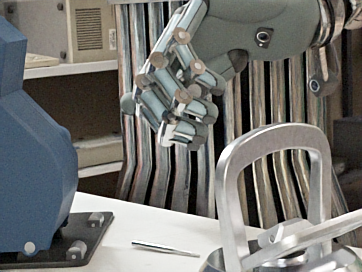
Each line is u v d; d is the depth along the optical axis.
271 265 0.571
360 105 4.977
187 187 1.035
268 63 1.033
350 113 4.803
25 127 0.674
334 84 0.917
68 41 2.931
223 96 1.002
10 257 0.705
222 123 1.032
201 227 0.786
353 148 4.266
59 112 3.708
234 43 0.812
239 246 0.552
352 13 0.836
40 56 2.900
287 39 0.815
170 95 0.738
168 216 0.834
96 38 2.982
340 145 4.321
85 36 2.956
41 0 3.015
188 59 0.736
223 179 0.542
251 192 1.044
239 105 1.007
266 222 1.020
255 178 1.023
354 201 4.438
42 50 3.049
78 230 0.779
